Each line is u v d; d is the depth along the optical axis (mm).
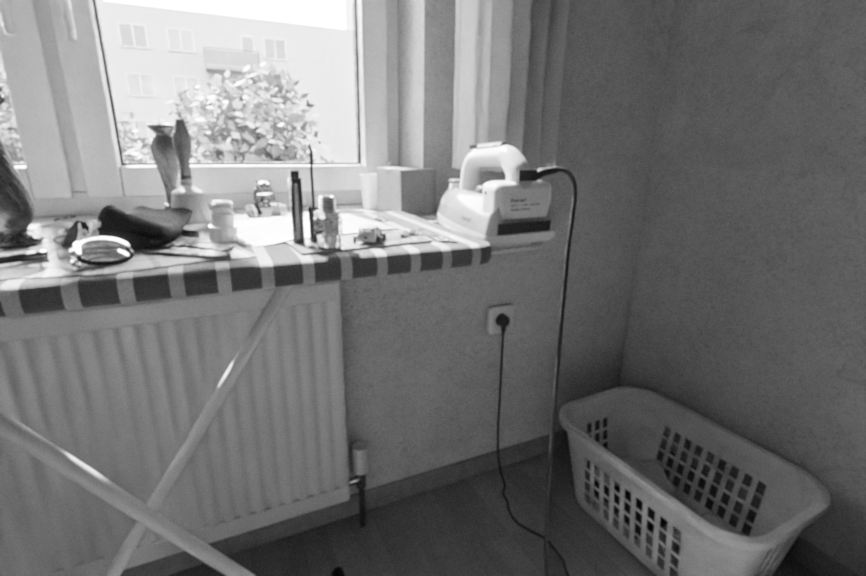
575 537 1263
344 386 1112
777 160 1153
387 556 1196
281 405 1053
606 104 1342
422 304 1257
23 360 825
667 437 1540
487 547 1228
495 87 1028
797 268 1140
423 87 1100
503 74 973
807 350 1141
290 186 589
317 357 1063
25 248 574
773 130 1153
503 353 1427
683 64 1345
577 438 1262
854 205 1026
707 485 1319
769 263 1196
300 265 537
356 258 565
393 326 1237
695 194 1356
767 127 1165
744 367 1284
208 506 1042
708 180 1317
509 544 1238
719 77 1257
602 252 1492
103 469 929
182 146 693
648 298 1546
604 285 1536
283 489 1116
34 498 889
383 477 1357
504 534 1269
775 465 1171
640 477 1096
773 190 1169
